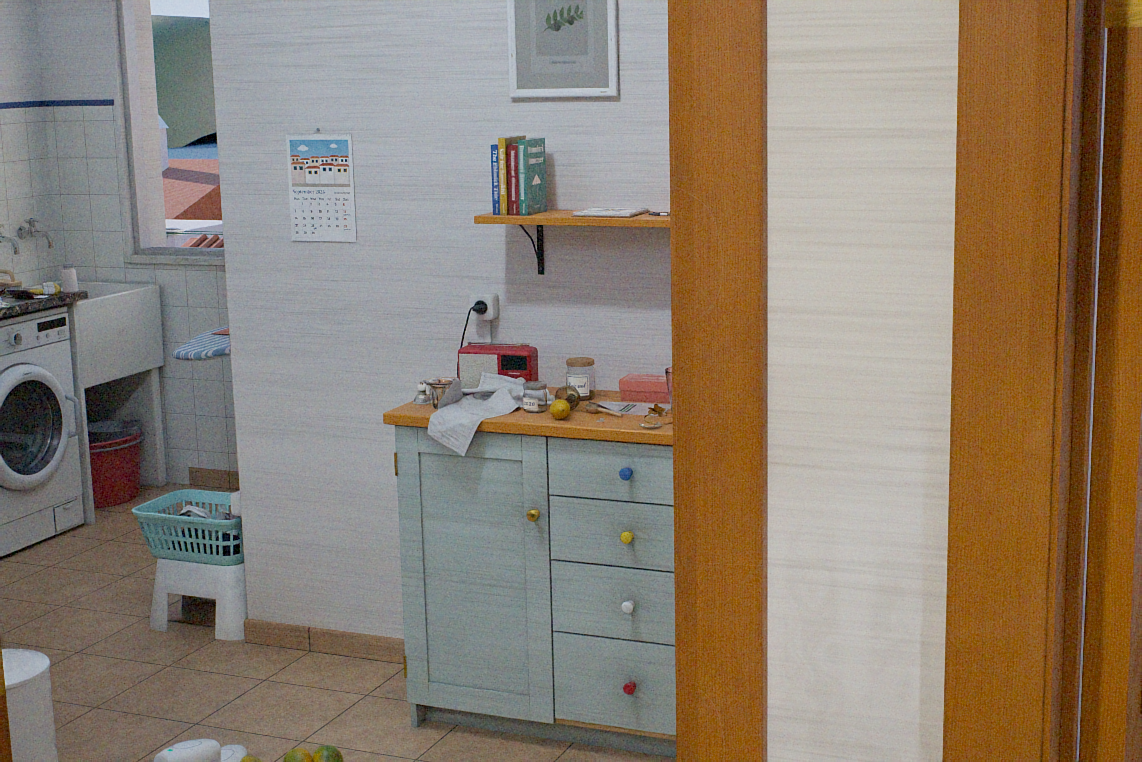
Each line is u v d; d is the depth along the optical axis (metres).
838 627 1.379
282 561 4.851
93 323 6.274
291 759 3.962
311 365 4.682
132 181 6.685
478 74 4.311
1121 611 1.444
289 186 4.592
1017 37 1.219
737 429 1.363
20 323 5.840
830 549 1.368
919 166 1.280
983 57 1.231
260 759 3.985
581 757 4.088
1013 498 1.285
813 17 1.290
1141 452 1.428
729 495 1.377
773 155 1.324
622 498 3.916
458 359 4.249
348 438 4.680
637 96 4.154
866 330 1.321
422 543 4.157
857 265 1.314
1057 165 1.231
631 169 4.197
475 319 4.403
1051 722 1.330
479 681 4.175
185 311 6.664
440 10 4.318
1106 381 1.412
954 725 1.339
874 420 1.333
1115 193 1.380
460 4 4.293
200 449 6.766
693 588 1.407
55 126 6.741
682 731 1.443
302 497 4.780
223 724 4.341
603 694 4.037
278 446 4.778
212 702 4.492
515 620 4.100
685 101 1.329
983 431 1.284
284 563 4.849
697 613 1.409
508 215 4.175
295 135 4.554
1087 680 1.468
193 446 6.777
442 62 4.344
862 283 1.315
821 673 1.393
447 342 4.498
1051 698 1.320
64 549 5.946
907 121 1.277
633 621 3.966
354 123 4.481
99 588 5.493
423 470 4.121
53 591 5.472
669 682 3.960
